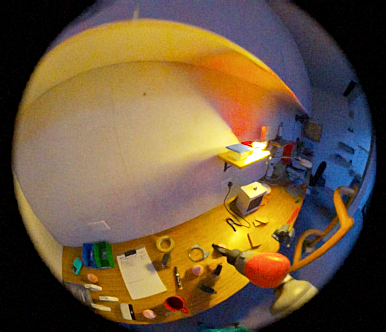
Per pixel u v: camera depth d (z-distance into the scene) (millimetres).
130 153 374
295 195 756
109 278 214
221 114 522
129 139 356
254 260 212
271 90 616
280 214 625
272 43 182
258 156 562
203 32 109
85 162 283
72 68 104
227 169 701
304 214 1113
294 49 305
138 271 324
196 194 636
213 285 284
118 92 275
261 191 647
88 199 318
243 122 628
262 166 1000
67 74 109
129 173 396
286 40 225
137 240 515
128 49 170
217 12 85
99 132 287
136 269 332
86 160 283
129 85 285
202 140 520
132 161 388
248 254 256
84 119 238
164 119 397
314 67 605
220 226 637
